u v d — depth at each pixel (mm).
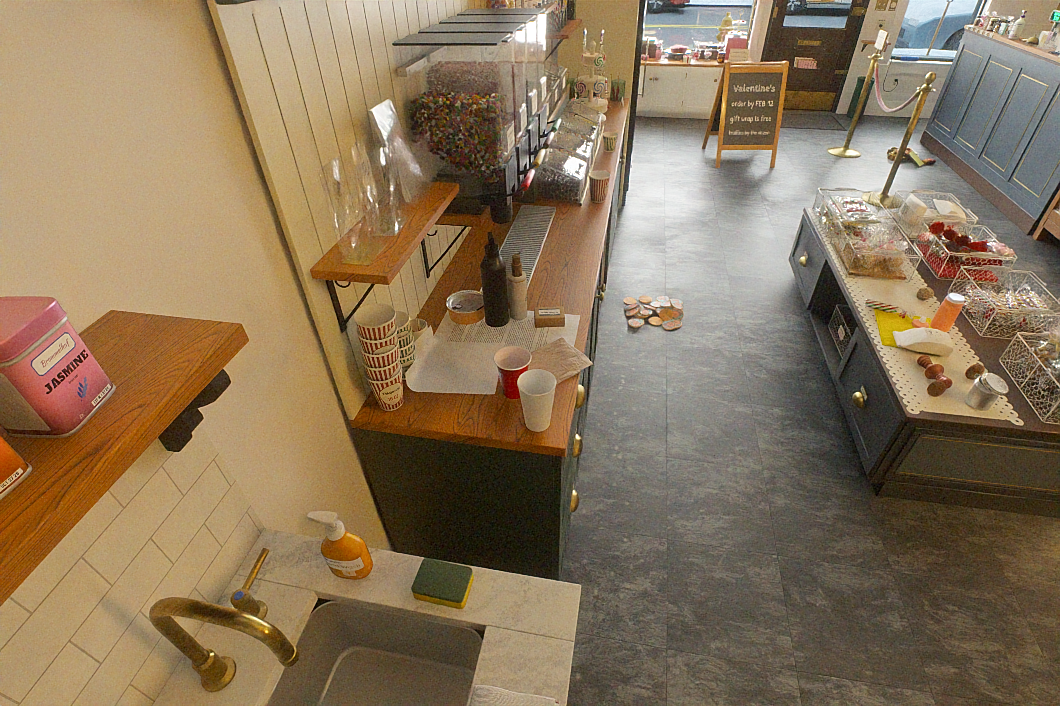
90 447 492
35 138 564
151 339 623
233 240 885
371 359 1212
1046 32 4087
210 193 823
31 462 478
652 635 1732
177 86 739
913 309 2340
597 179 2202
